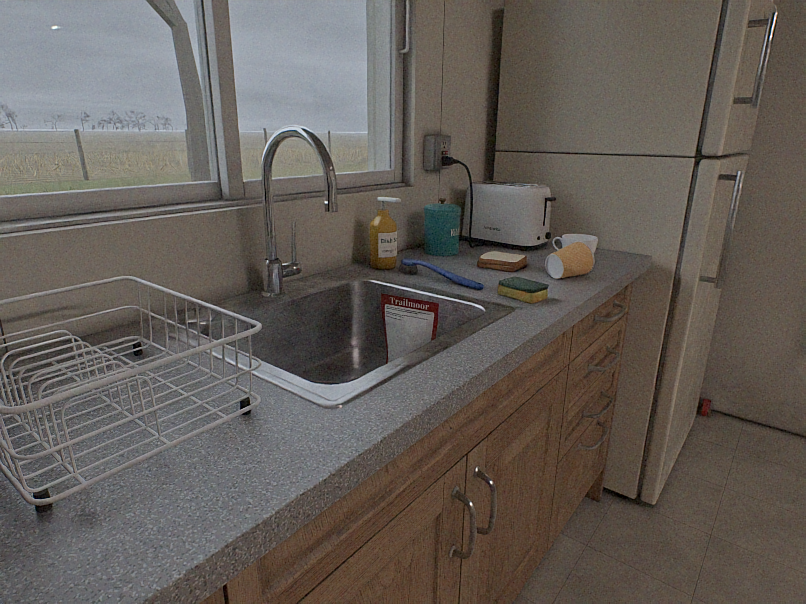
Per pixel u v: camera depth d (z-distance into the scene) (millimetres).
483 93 1793
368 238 1466
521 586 1304
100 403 689
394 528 756
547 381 1158
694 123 1437
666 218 1537
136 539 461
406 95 1522
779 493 1900
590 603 1448
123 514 491
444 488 858
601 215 1652
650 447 1730
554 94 1656
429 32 1501
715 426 2334
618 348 1623
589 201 1666
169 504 504
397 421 653
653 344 1645
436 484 833
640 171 1551
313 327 1183
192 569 431
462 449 883
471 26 1659
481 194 1648
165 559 440
